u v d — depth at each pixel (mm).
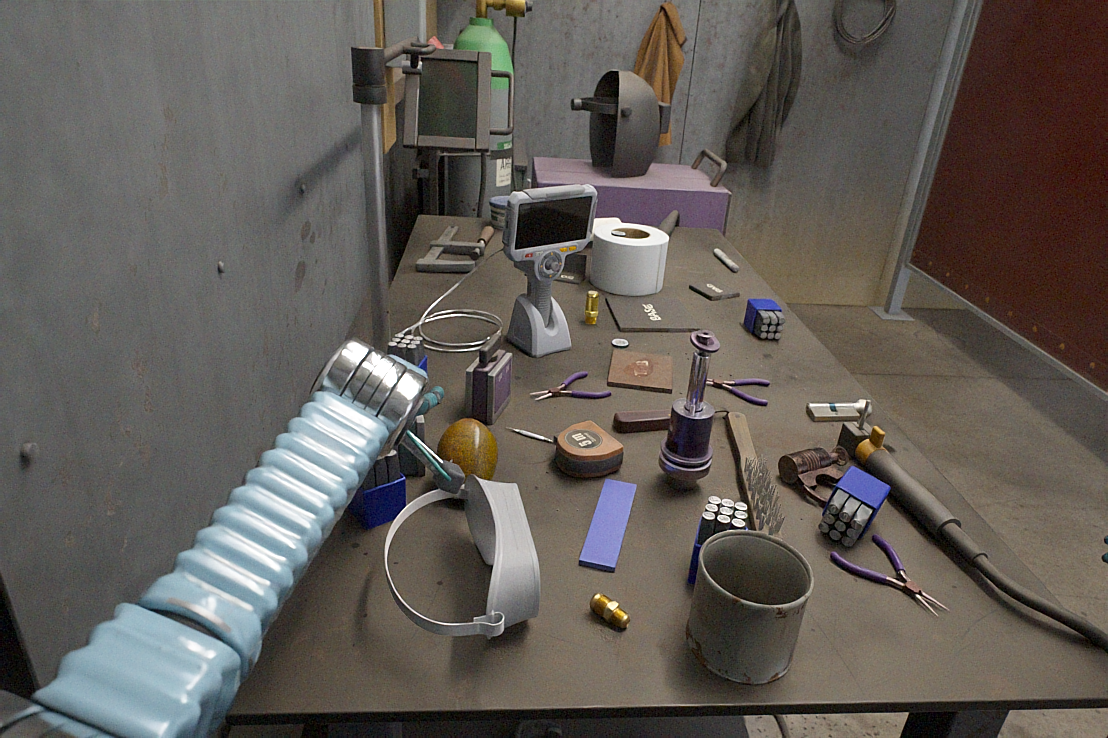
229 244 813
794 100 3556
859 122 3625
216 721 365
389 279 2865
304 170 1119
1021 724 1665
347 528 792
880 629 710
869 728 1630
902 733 834
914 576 782
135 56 595
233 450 842
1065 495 2515
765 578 700
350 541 774
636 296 1485
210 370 768
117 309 576
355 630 667
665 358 1211
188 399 714
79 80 517
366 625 673
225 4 785
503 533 674
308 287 1160
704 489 900
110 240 563
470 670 636
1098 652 702
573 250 1188
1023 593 734
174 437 685
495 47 2127
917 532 851
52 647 502
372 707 597
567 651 661
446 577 735
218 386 791
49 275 488
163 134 647
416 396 526
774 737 1594
